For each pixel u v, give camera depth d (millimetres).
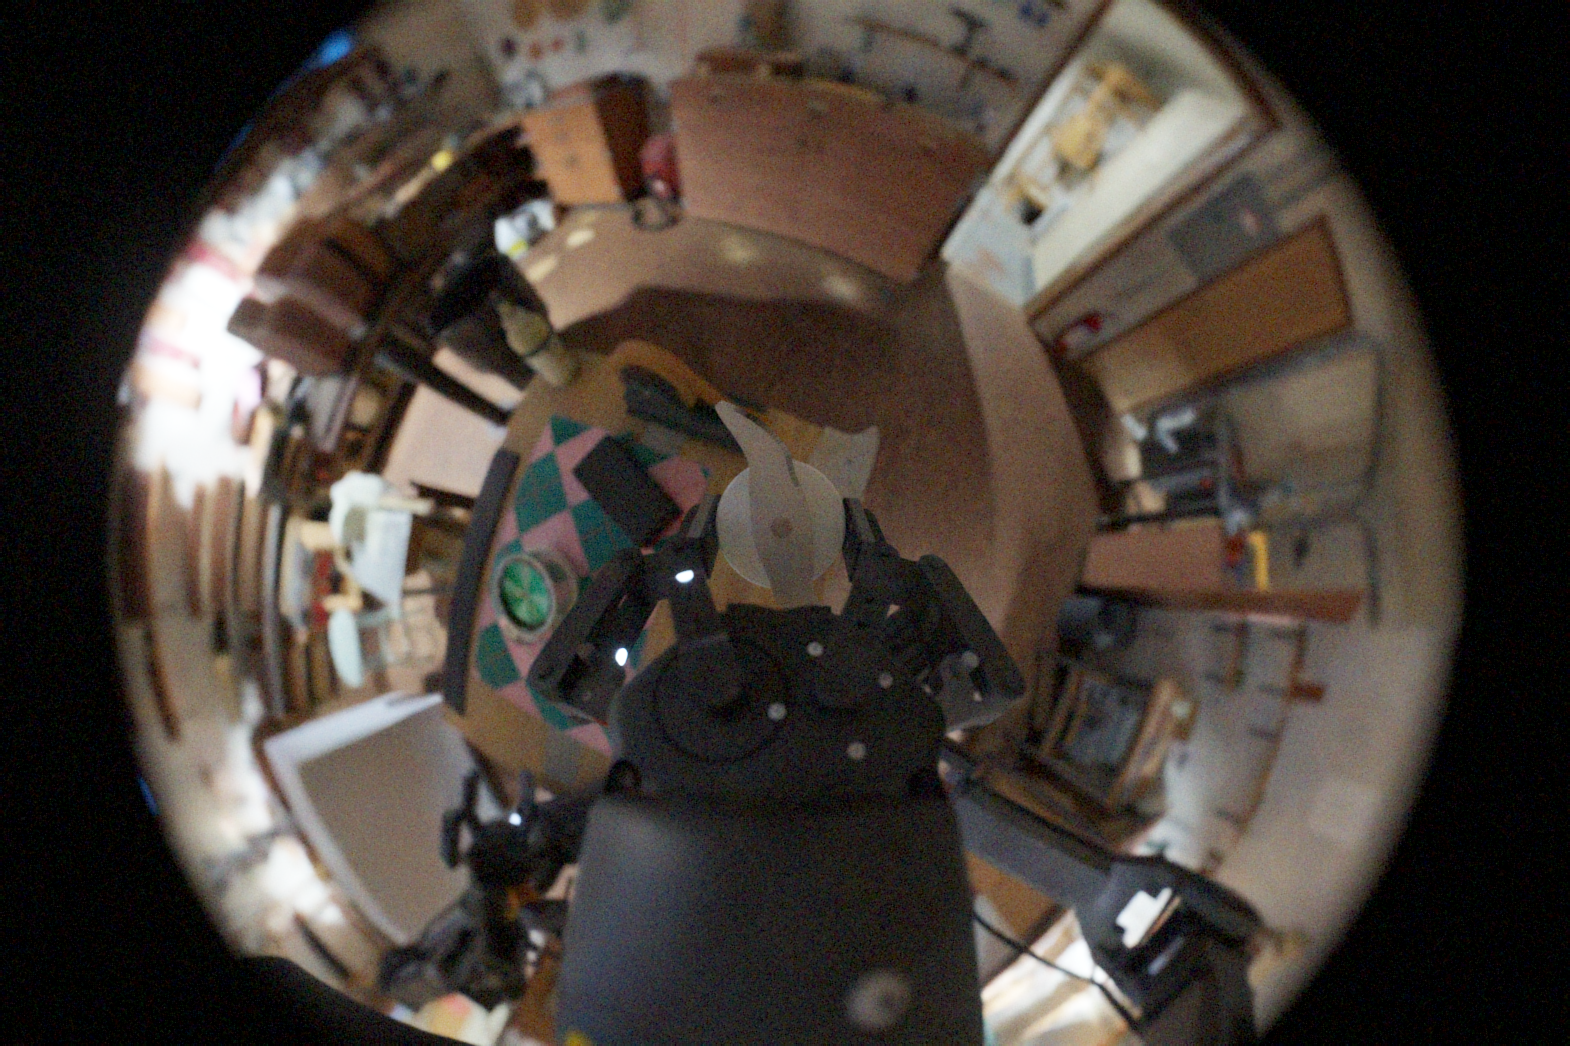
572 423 345
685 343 1165
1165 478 1389
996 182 1709
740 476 124
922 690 64
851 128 512
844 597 1199
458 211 547
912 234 938
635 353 235
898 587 103
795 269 1248
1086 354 1350
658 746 52
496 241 1017
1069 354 1462
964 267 1413
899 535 1238
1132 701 855
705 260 1194
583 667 69
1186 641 725
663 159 822
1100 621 1204
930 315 1332
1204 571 590
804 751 53
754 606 86
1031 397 1398
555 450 340
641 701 60
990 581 1290
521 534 330
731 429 112
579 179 852
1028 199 1314
